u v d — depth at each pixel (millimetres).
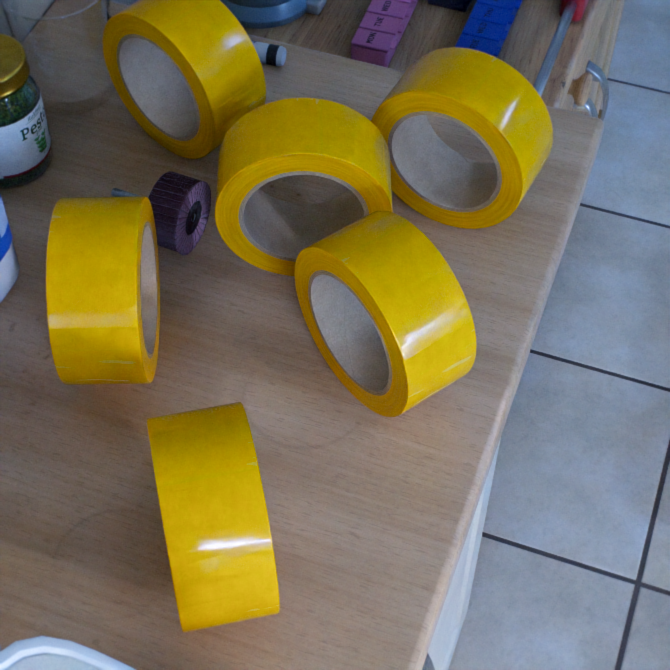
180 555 607
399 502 735
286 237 837
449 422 770
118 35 868
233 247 818
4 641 680
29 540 718
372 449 758
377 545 718
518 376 799
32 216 875
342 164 762
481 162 884
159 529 723
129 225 716
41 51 985
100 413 773
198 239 860
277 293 833
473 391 785
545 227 872
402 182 863
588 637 1653
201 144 879
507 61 1136
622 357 1940
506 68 809
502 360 800
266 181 773
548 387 1904
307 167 764
